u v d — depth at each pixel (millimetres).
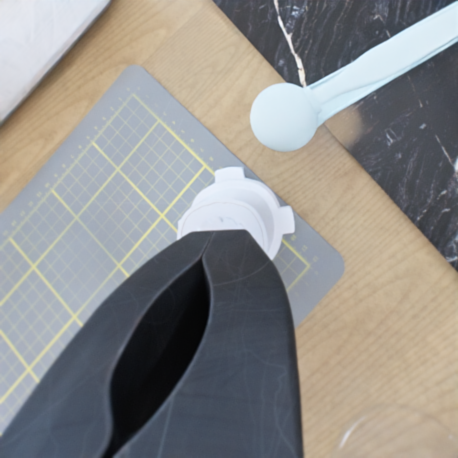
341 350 180
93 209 209
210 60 209
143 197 205
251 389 61
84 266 206
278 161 196
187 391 62
